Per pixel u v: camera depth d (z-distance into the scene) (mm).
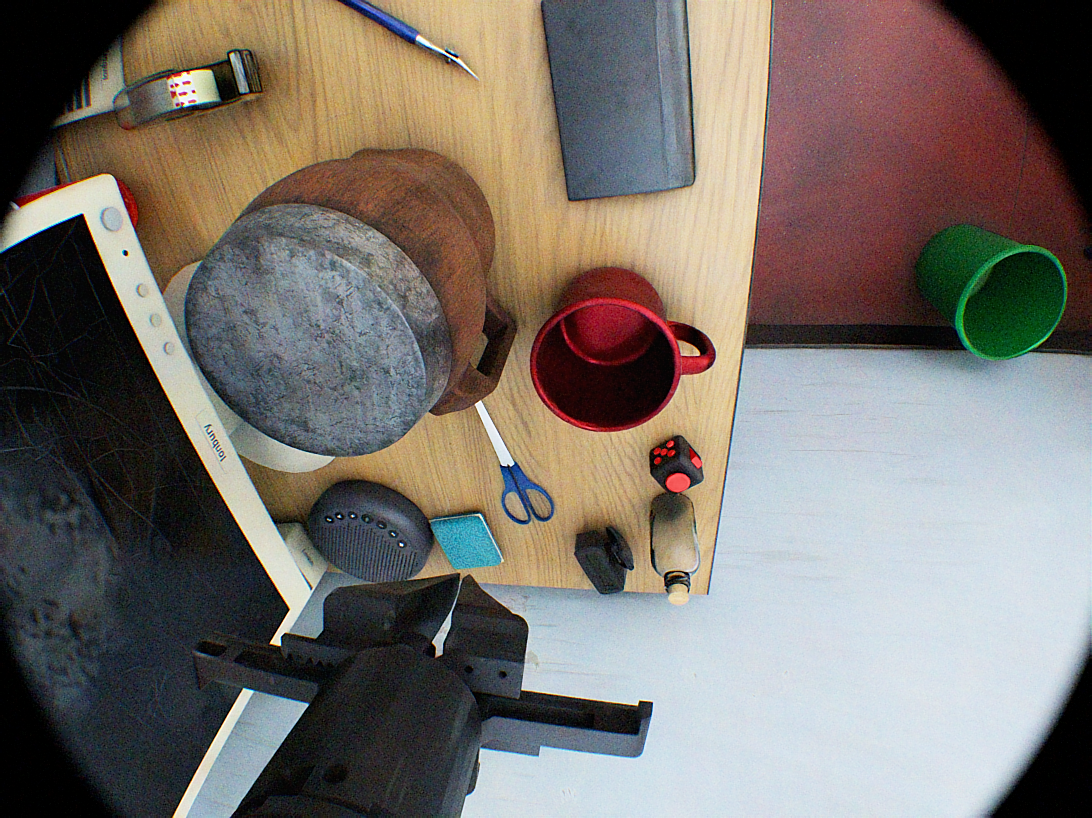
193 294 193
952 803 345
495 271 355
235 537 368
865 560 568
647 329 360
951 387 849
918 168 867
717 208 311
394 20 267
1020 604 486
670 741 430
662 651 504
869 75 796
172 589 309
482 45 276
